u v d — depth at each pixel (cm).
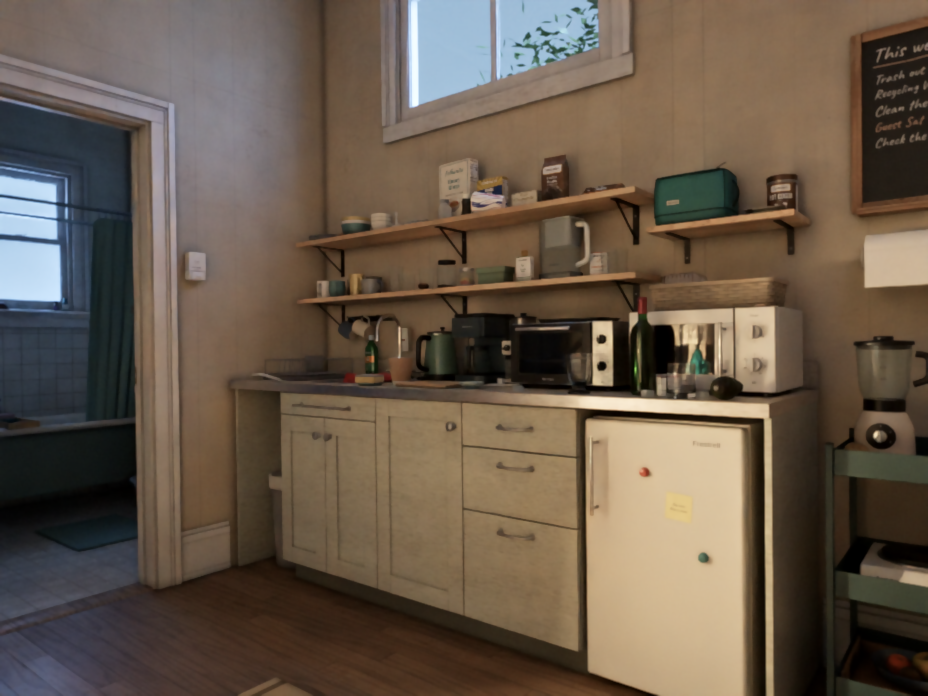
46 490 407.2
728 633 180.5
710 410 178.0
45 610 269.5
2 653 233.6
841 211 212.6
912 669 178.5
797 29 219.8
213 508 316.4
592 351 222.4
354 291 332.9
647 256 253.4
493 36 298.0
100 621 260.1
